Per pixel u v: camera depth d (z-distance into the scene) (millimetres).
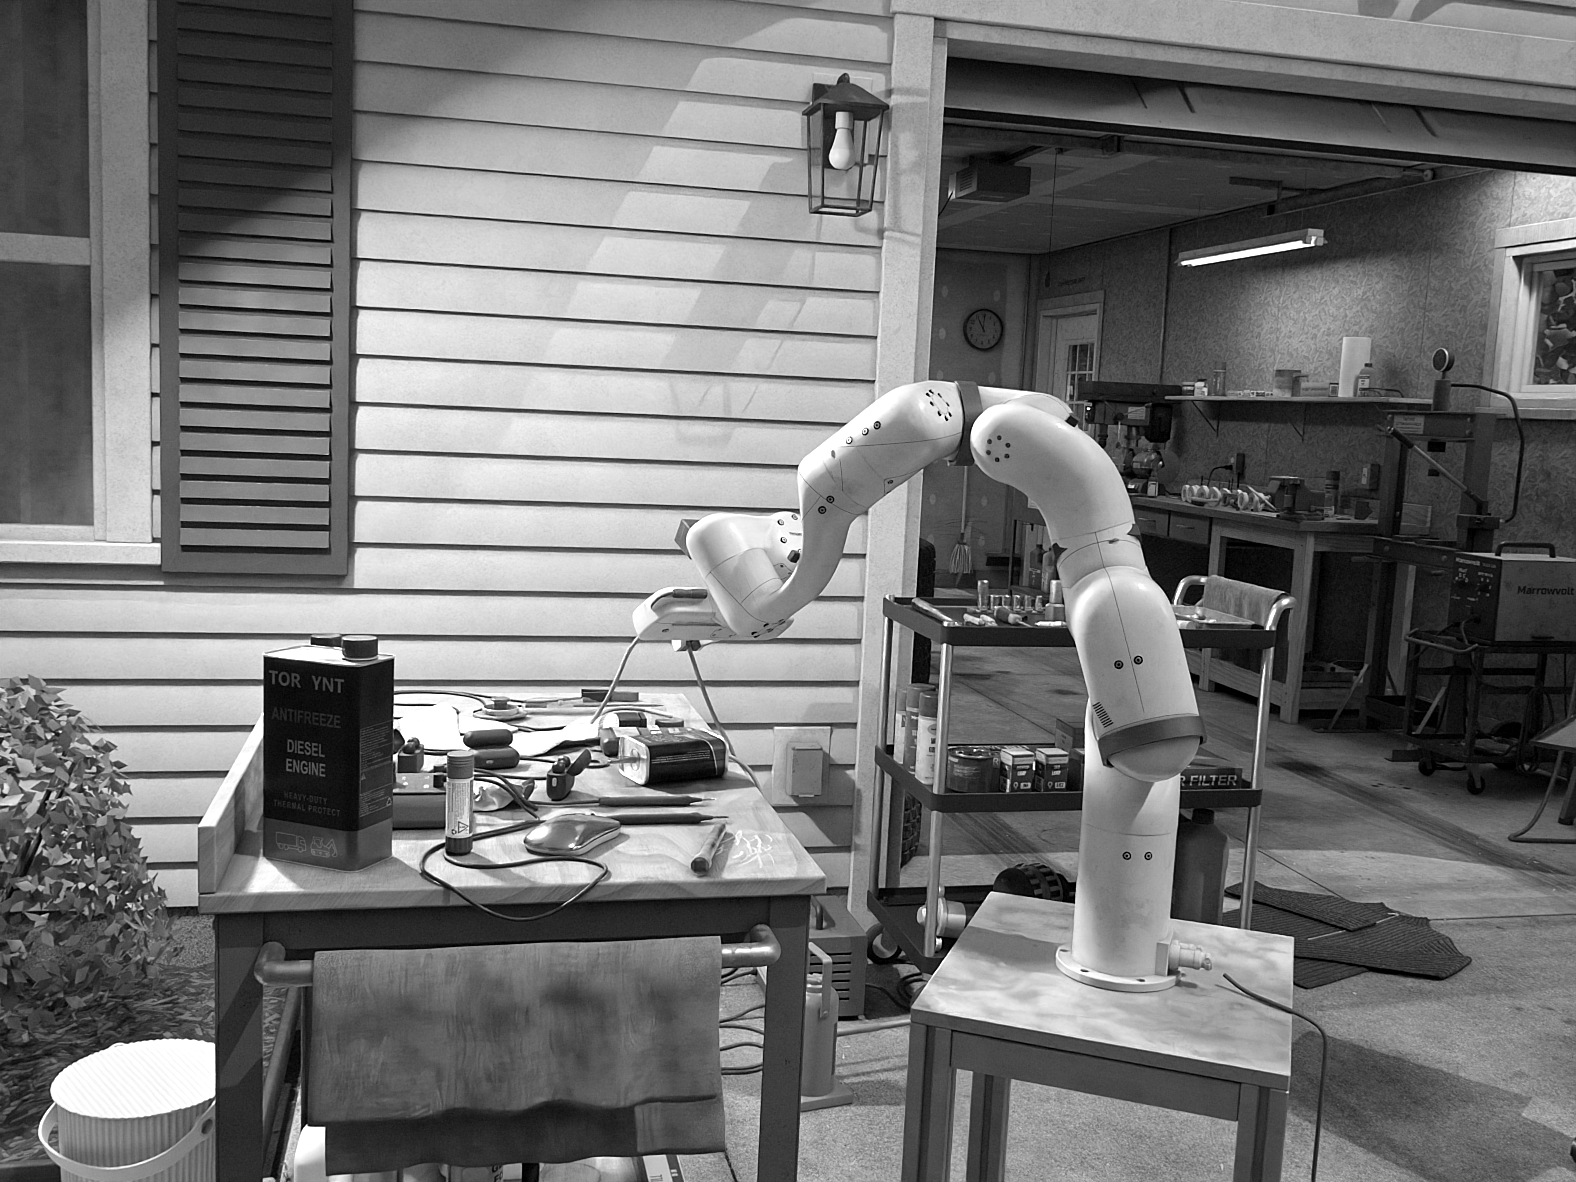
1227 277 8337
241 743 3231
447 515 3266
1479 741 5608
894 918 3377
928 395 1496
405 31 3115
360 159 3128
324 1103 1262
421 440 3231
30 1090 2661
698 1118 1378
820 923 3168
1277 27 3535
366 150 3128
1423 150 3870
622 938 1520
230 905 1279
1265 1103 1303
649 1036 1319
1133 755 1373
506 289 3230
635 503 3354
